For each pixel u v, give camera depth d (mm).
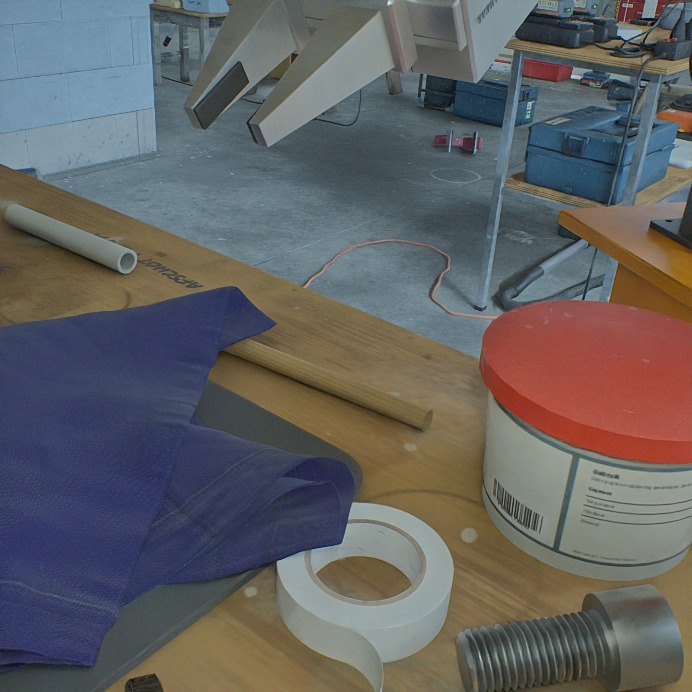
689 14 2561
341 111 4863
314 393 408
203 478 316
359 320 483
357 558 307
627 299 646
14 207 569
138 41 3570
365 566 304
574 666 251
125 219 605
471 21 330
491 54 354
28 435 315
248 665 261
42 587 258
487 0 336
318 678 259
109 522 294
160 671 257
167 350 402
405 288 2665
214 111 340
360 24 325
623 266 646
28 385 345
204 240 2925
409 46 341
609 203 2096
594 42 2078
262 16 348
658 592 257
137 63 3607
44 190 651
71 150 3492
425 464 362
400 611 264
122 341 401
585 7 2222
